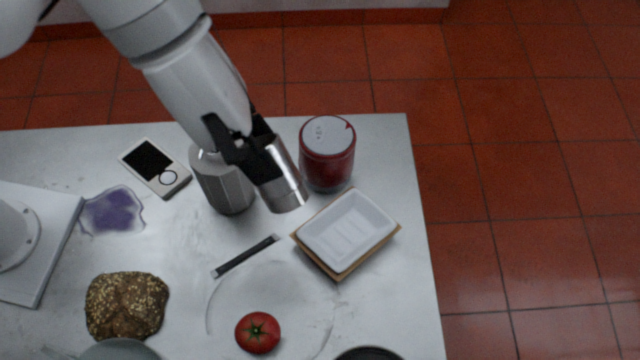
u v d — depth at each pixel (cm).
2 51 29.3
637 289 153.8
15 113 187.7
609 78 195.0
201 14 38.9
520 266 158.1
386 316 67.0
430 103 188.4
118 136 80.7
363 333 65.9
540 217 166.1
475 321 150.0
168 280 69.4
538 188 171.3
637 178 173.1
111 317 63.2
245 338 61.5
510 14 211.5
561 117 185.5
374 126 81.3
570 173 174.1
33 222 70.8
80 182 76.7
